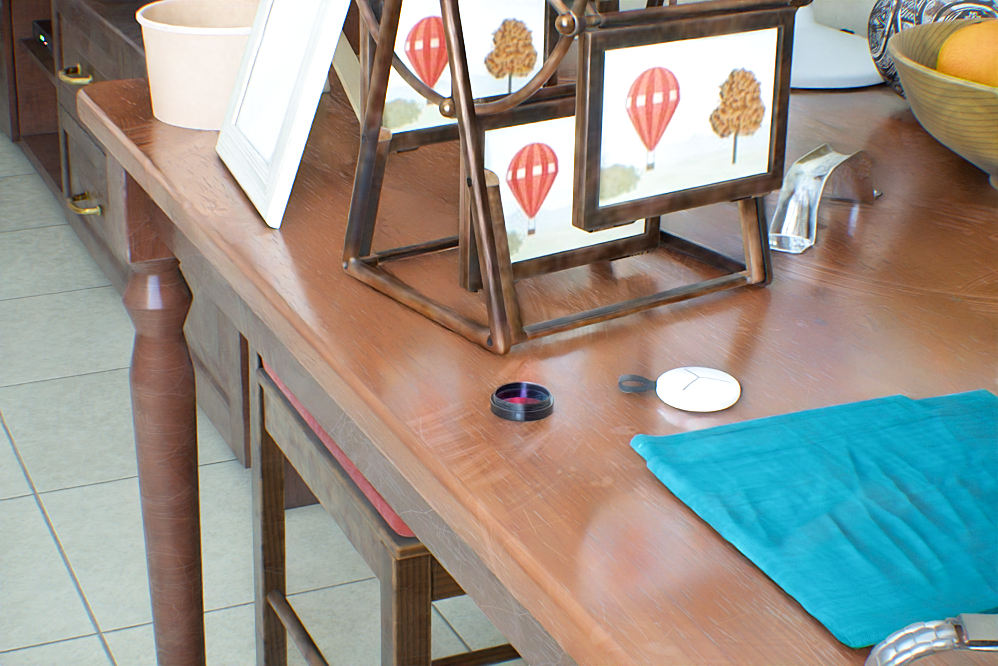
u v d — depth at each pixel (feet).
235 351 7.420
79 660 6.524
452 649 6.673
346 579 7.161
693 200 2.977
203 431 8.482
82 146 9.981
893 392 2.853
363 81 3.316
